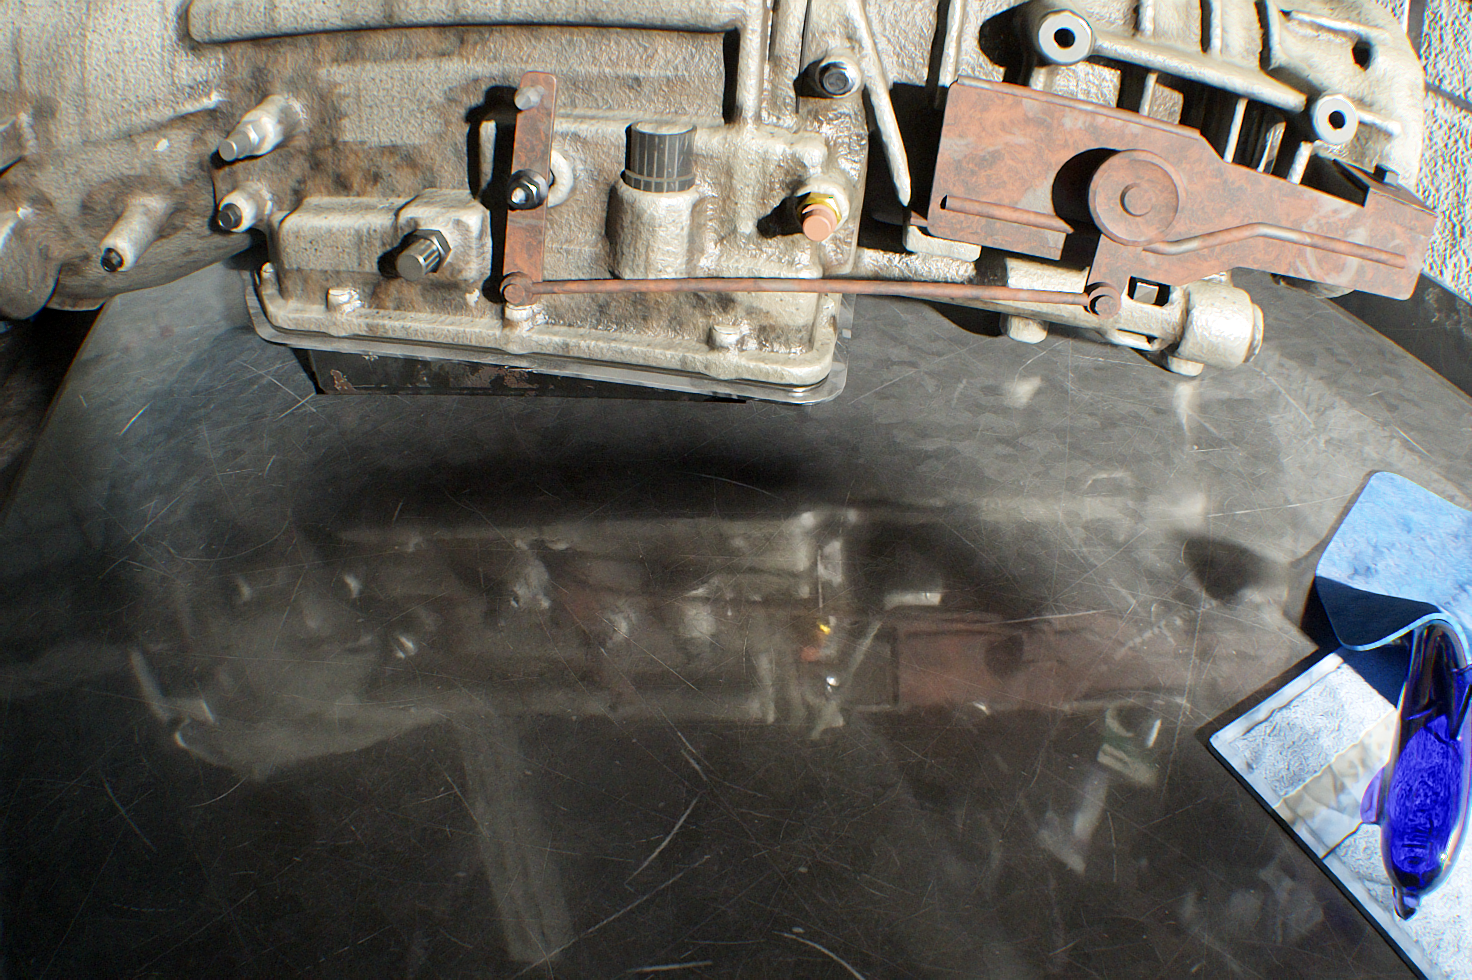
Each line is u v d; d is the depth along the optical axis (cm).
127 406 62.0
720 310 49.8
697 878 32.8
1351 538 46.3
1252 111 45.0
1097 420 56.0
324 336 52.2
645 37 43.5
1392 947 27.6
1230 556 45.8
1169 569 45.2
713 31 42.2
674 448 54.1
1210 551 46.2
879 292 45.3
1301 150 41.4
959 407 57.1
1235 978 27.9
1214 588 44.0
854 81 42.0
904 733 37.9
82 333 300.6
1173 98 44.2
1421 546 45.3
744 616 43.4
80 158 45.1
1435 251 59.7
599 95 45.5
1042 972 29.1
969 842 33.6
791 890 32.3
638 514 49.5
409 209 47.4
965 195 44.2
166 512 50.8
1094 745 36.9
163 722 37.8
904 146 48.0
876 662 41.0
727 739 37.9
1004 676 40.1
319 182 50.0
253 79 45.6
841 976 29.6
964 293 44.6
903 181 45.5
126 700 38.7
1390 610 35.8
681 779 36.3
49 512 51.4
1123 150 39.6
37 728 36.8
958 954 30.0
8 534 49.6
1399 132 42.5
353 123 47.5
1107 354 62.7
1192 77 39.8
